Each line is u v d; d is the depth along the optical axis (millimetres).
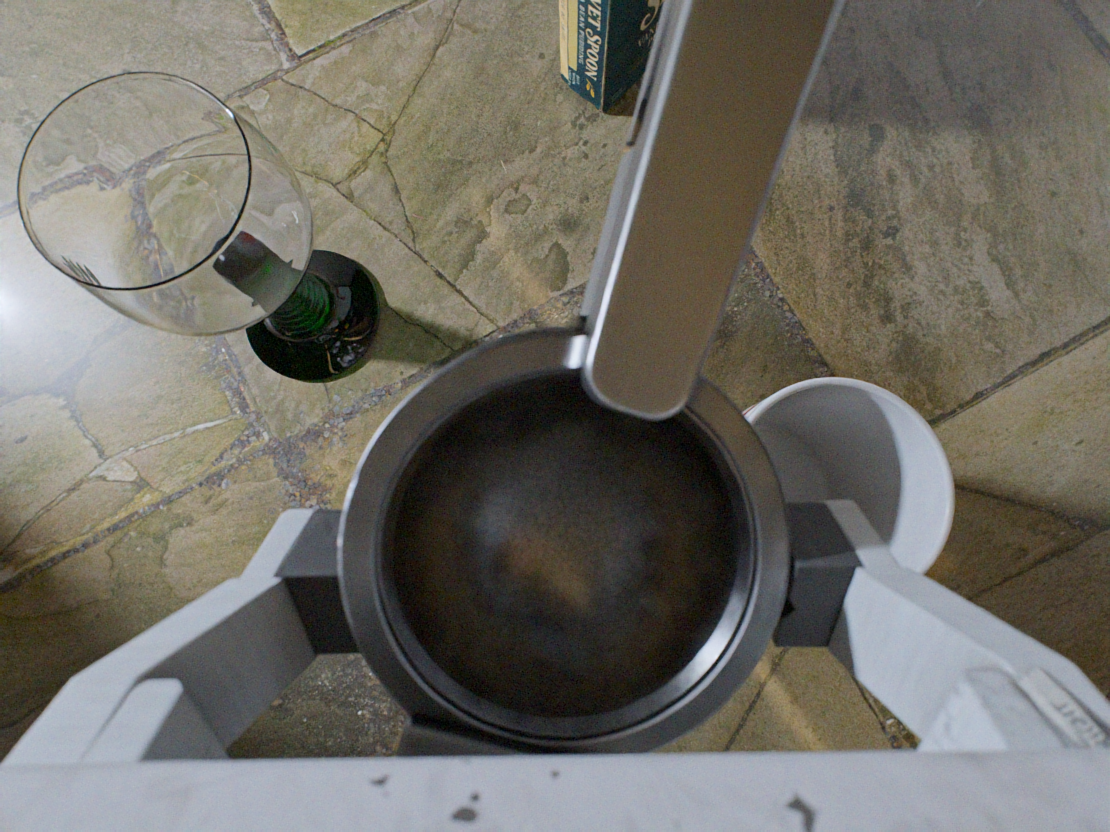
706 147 66
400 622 80
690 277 68
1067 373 288
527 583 104
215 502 282
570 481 105
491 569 102
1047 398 287
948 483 184
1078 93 308
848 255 297
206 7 316
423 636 84
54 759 57
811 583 82
